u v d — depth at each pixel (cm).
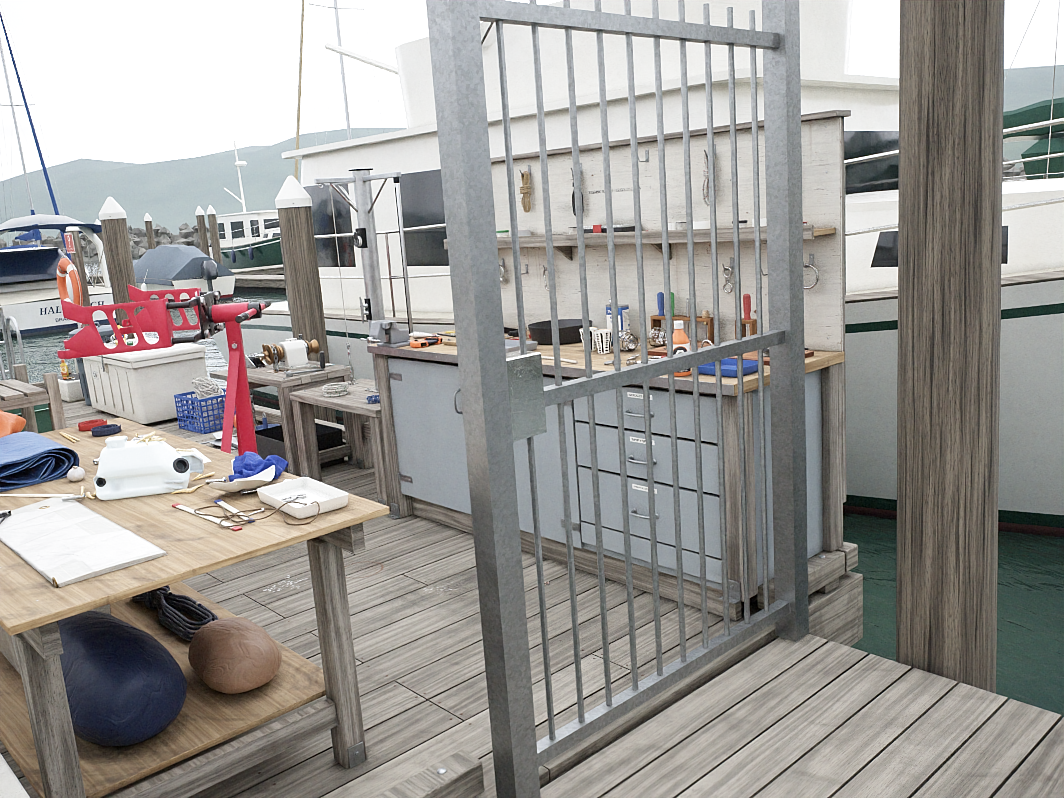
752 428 314.0
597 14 227.2
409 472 465.4
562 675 305.1
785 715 273.1
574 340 416.7
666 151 389.3
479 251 207.0
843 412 354.1
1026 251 482.9
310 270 675.3
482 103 203.6
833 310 346.1
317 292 681.6
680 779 246.1
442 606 365.8
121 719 230.8
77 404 879.7
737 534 317.0
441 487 446.9
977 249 265.2
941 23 255.6
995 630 295.5
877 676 290.0
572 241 417.4
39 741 206.3
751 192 362.7
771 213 292.1
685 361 263.6
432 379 435.7
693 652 284.9
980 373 272.1
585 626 339.4
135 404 748.6
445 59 199.3
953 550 281.9
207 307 471.4
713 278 271.8
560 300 453.2
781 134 284.4
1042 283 422.9
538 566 234.2
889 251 518.7
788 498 307.3
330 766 263.9
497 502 217.9
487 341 211.1
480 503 219.9
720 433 280.8
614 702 259.8
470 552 421.5
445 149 205.0
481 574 225.0
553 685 299.2
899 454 289.9
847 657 303.0
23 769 234.0
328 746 274.0
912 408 282.1
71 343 425.6
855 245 528.7
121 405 771.5
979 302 268.1
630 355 374.1
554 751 242.5
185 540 226.1
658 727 271.0
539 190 449.8
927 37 257.9
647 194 401.1
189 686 270.3
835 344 348.1
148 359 739.2
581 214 231.8
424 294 782.7
